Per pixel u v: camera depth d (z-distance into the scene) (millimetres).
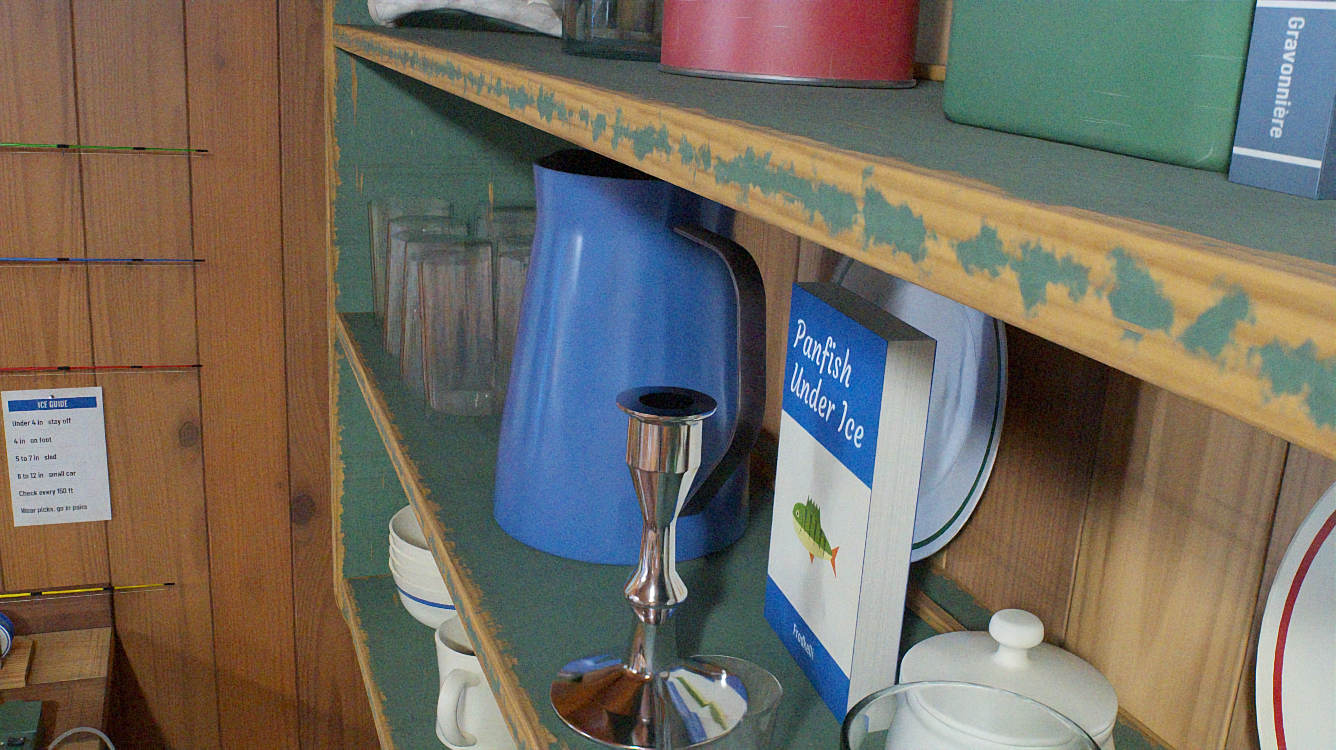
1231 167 243
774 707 558
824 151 256
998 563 663
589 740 524
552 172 667
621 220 656
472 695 975
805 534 584
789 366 600
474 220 1225
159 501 1945
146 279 1846
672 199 655
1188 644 533
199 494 1964
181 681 2039
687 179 326
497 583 662
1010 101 319
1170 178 243
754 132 288
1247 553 500
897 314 733
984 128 337
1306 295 144
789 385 601
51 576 1918
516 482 706
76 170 1771
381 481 1267
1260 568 495
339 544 1271
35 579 1911
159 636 2005
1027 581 640
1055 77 302
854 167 243
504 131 1210
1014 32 316
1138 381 556
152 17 1749
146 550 1959
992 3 324
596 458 677
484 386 999
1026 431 635
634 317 665
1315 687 442
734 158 297
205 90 1801
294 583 2061
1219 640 516
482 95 551
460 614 657
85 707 1729
